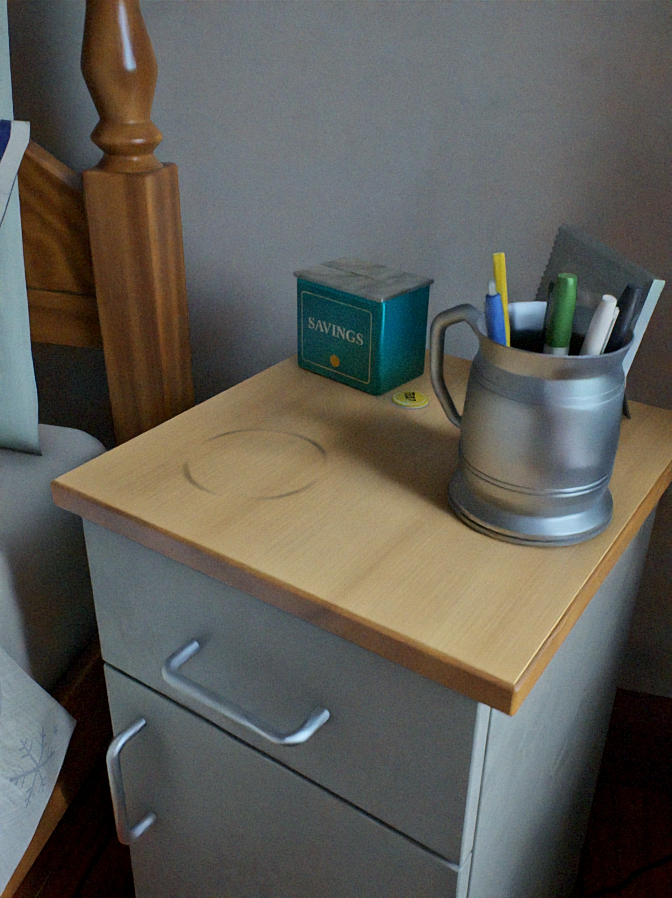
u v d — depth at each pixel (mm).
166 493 604
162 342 872
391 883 584
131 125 792
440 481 623
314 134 872
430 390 761
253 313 981
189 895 764
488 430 540
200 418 706
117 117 787
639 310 605
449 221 879
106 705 912
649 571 1009
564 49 784
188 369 943
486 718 489
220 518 577
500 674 452
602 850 1063
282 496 601
